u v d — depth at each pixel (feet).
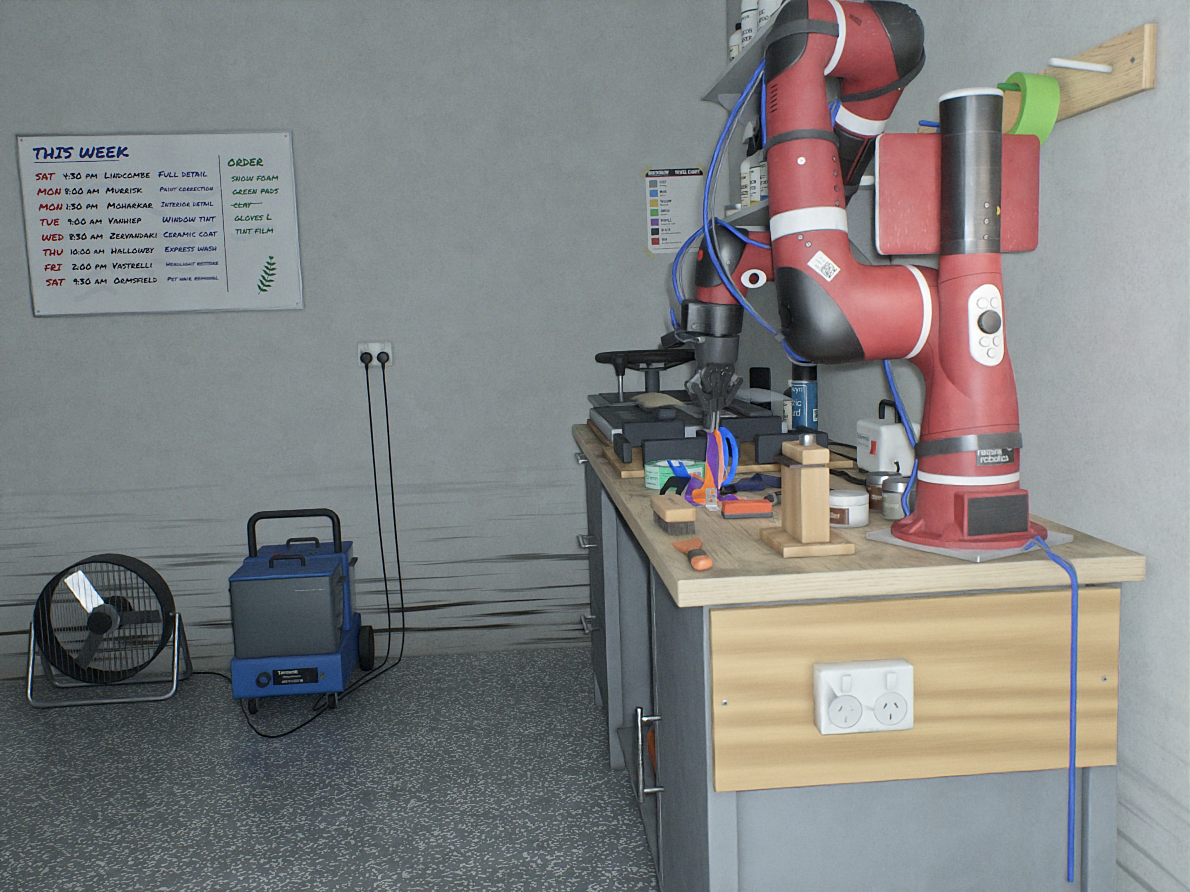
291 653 11.270
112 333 12.521
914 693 4.632
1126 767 5.039
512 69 12.574
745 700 4.569
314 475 12.914
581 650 13.257
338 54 12.385
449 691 11.963
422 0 12.398
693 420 9.321
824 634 4.566
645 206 12.892
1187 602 4.527
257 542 12.946
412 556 13.132
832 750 4.630
